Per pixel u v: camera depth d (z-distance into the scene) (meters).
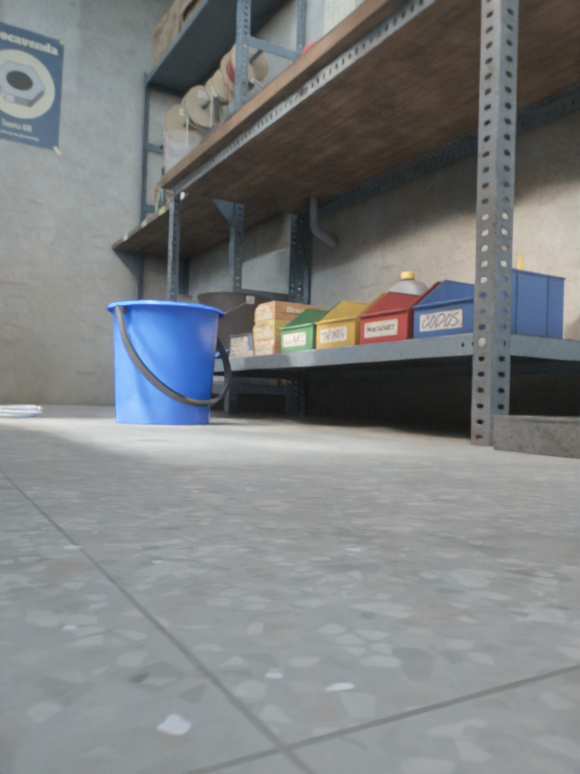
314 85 1.500
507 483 0.527
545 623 0.187
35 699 0.131
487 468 0.649
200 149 2.023
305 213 2.609
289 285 2.665
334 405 2.423
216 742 0.117
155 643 0.163
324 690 0.139
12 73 3.355
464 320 1.102
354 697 0.136
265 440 0.985
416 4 1.194
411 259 2.073
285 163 2.072
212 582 0.218
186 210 2.799
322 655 0.158
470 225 1.855
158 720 0.124
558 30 1.298
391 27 1.257
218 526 0.314
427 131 1.797
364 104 1.646
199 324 1.447
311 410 2.563
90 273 3.553
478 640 0.172
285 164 2.081
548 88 1.535
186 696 0.134
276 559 0.252
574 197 1.561
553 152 1.618
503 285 1.017
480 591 0.217
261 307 1.816
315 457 0.713
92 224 3.558
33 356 3.406
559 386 1.579
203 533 0.297
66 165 3.490
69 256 3.498
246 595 0.205
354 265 2.344
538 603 0.206
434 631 0.177
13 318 3.358
